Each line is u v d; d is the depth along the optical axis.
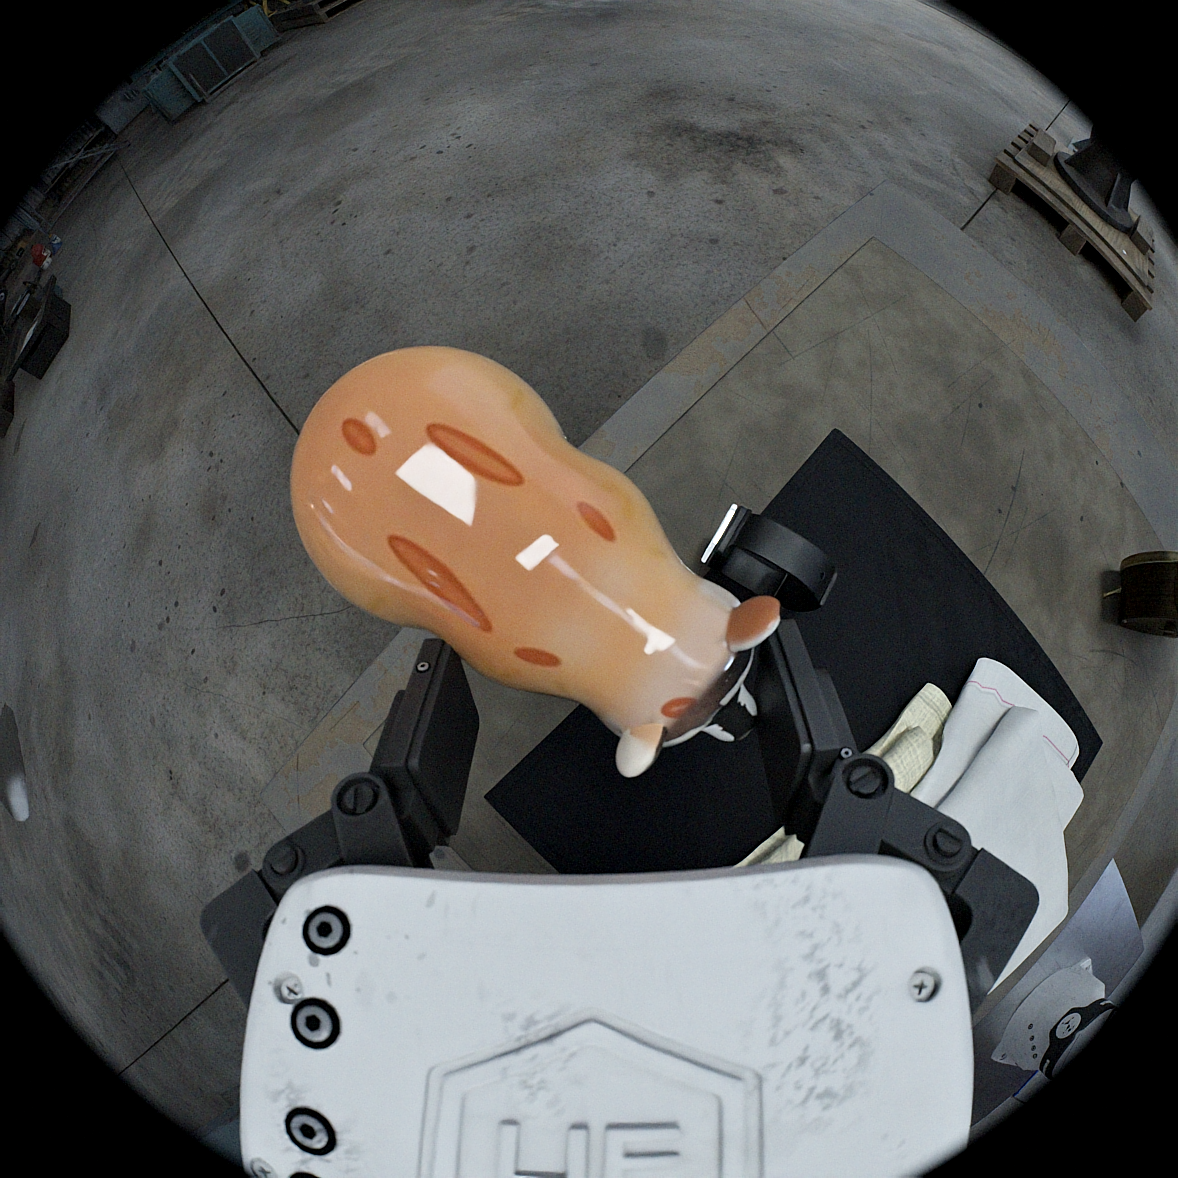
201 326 1.313
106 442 1.316
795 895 0.059
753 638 0.106
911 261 0.377
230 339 1.283
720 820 0.322
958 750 0.283
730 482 0.359
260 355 1.228
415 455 0.111
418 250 1.205
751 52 1.251
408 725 0.106
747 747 0.328
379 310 1.183
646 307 1.078
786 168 1.111
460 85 1.382
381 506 0.111
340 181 1.341
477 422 0.116
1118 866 0.685
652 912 0.060
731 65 1.238
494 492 0.113
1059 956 0.352
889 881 0.058
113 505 1.250
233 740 1.049
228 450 1.185
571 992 0.052
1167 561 0.212
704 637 0.112
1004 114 1.087
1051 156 0.874
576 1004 0.050
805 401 0.361
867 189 1.071
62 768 1.145
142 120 2.620
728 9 1.358
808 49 1.237
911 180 1.062
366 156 1.352
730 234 1.088
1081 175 0.777
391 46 1.607
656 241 1.109
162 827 1.045
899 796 0.087
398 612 0.126
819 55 1.223
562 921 0.060
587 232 1.139
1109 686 0.286
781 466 0.356
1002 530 0.324
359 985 0.052
